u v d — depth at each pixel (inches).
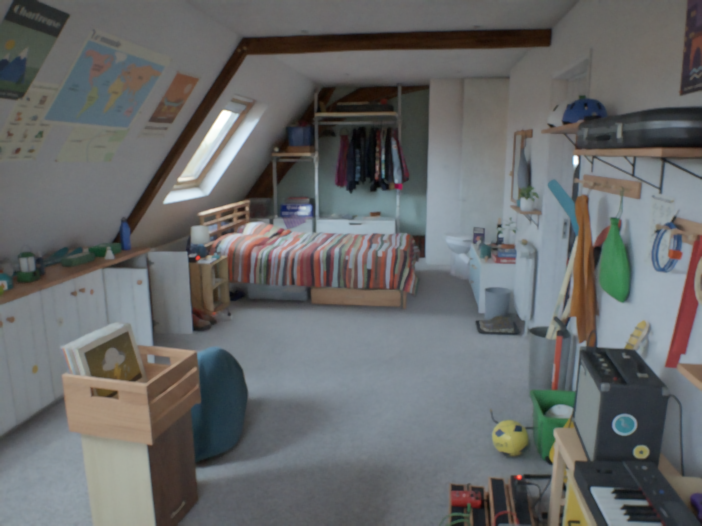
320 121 294.61
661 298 80.80
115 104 132.42
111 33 112.91
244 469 100.63
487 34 159.82
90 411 76.12
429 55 202.93
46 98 108.88
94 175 147.94
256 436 112.59
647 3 87.42
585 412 73.63
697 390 68.98
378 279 201.79
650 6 86.20
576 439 76.94
